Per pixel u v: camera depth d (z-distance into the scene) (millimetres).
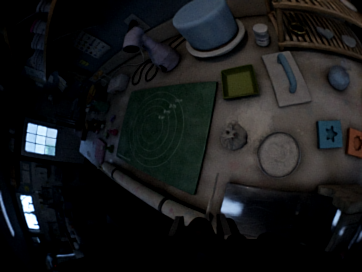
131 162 460
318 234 115
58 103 1519
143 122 459
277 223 183
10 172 811
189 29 249
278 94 240
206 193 300
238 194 246
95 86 717
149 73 522
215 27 237
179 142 359
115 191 2030
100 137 692
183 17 250
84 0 222
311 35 164
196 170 316
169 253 52
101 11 318
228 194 257
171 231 78
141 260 53
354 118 120
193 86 368
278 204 195
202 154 316
